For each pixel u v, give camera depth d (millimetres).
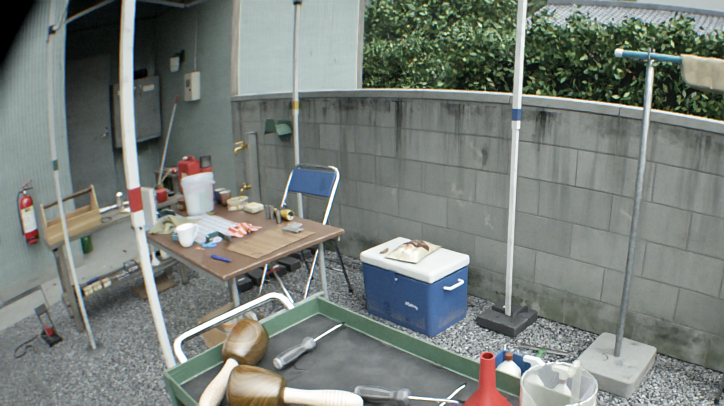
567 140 2514
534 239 2817
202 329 940
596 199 2552
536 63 5240
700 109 4391
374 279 2770
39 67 2339
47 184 2795
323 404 809
